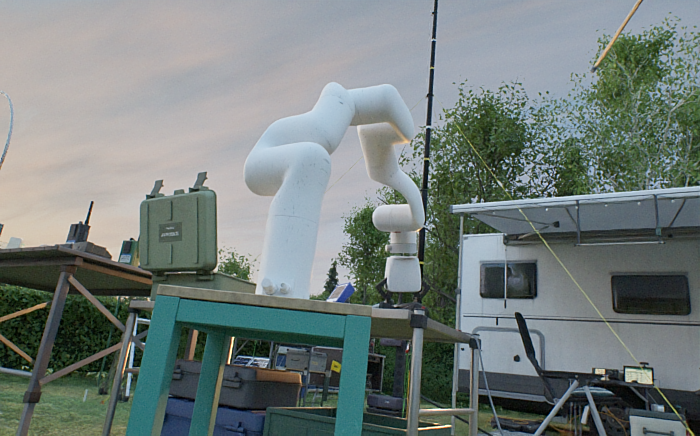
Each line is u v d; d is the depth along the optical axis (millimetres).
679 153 13547
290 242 831
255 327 689
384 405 5526
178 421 1363
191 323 714
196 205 1326
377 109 1077
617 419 5753
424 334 1358
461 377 6704
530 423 6009
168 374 691
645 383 5320
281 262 820
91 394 4722
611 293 6129
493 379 6482
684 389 5477
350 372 664
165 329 692
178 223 1367
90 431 2642
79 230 1610
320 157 884
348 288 1512
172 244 1377
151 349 684
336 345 935
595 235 6370
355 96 1099
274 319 692
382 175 1250
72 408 3507
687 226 5866
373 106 1079
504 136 14754
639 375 5513
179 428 1355
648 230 6075
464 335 1327
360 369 665
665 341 5700
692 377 5474
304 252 838
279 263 820
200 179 1369
